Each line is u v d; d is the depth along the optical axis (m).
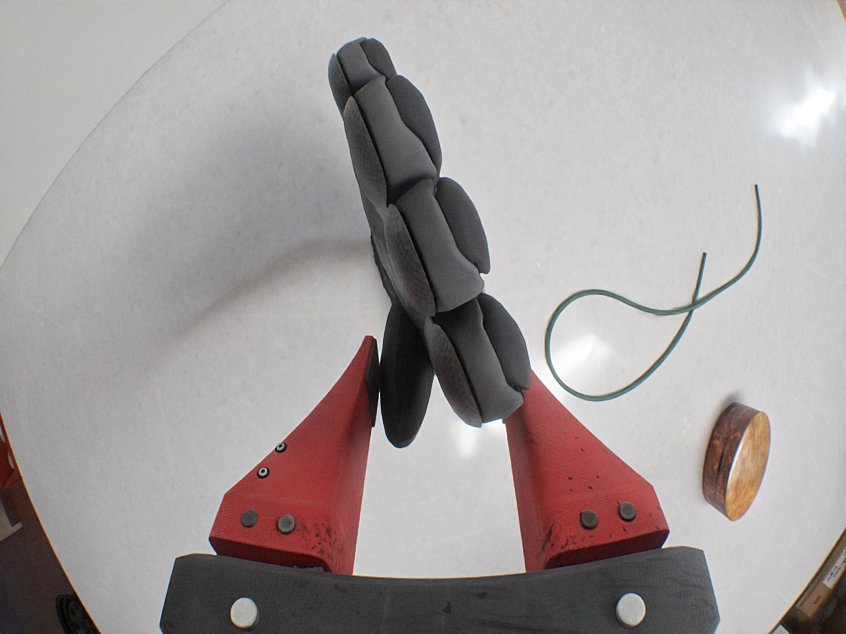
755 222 0.371
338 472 0.093
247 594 0.058
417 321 0.154
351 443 0.104
